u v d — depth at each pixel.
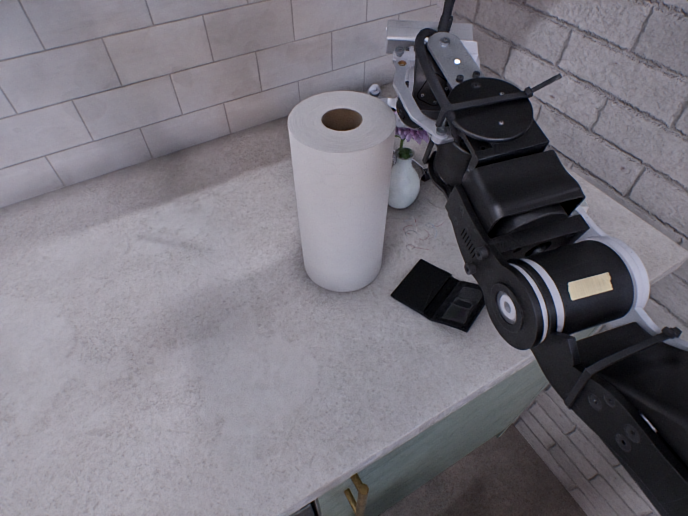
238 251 0.625
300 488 0.423
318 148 0.403
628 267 0.268
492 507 1.190
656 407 0.202
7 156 0.650
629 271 0.268
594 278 0.263
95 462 0.442
